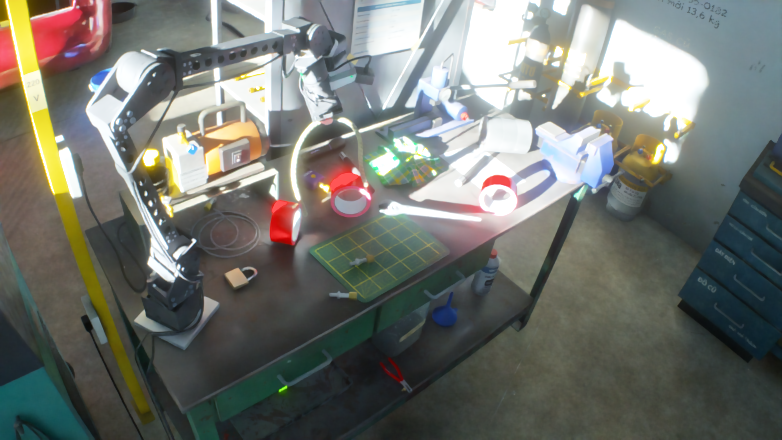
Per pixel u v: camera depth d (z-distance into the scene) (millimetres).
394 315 1324
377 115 1907
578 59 2814
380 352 1924
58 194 1121
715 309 2222
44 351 1121
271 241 1327
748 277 2031
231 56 928
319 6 1466
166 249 973
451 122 1858
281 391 1749
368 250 1336
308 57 1113
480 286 2159
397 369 1861
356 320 1208
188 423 1611
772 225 1867
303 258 1294
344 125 1825
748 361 2206
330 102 1152
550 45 3183
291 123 1661
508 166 1707
